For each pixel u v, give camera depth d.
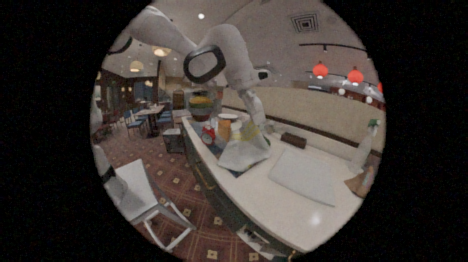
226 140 0.378
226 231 0.384
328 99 0.296
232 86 0.215
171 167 1.010
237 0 0.480
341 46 0.410
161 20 0.061
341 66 0.841
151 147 1.279
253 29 0.914
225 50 0.143
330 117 0.300
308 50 1.018
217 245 0.237
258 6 0.468
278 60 1.885
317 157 0.270
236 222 0.191
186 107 6.383
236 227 0.213
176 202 0.547
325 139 0.312
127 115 1.098
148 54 1.480
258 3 0.442
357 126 0.175
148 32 0.062
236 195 0.145
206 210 0.568
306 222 0.062
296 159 0.267
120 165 0.504
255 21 0.721
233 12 0.754
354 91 1.311
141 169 0.243
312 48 0.904
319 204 0.088
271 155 0.303
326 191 0.110
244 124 0.406
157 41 0.103
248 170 0.225
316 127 0.369
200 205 0.608
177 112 5.014
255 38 1.161
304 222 0.064
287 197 0.132
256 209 0.113
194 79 0.169
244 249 0.215
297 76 2.639
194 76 0.161
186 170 1.050
